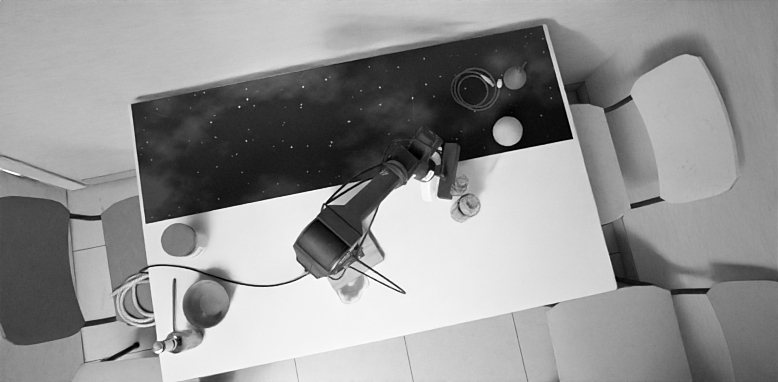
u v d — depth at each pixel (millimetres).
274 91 1323
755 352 1288
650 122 1435
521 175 1291
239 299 1241
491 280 1249
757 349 1283
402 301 1241
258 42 1209
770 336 1249
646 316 1513
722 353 1510
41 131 1448
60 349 1788
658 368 1491
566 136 1305
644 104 1439
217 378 1912
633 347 1504
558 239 1265
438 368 1919
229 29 1126
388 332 1229
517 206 1278
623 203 1562
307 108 1316
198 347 1223
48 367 1707
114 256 1537
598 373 1490
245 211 1276
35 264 1291
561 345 1506
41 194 1852
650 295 1518
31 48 1041
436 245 1263
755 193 1270
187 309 1201
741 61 1234
